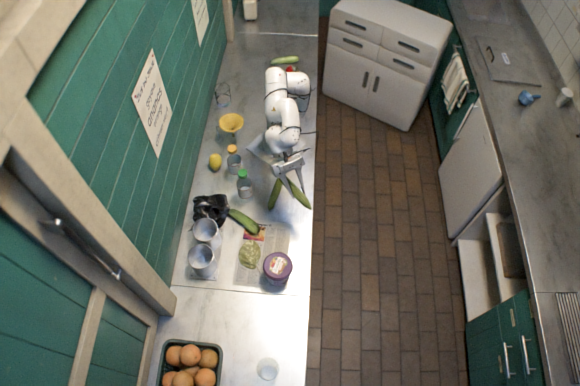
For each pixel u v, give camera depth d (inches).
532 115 81.29
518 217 67.38
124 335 44.41
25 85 21.58
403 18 100.44
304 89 57.61
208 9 69.76
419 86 106.43
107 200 37.10
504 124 79.49
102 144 35.16
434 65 100.11
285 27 94.11
